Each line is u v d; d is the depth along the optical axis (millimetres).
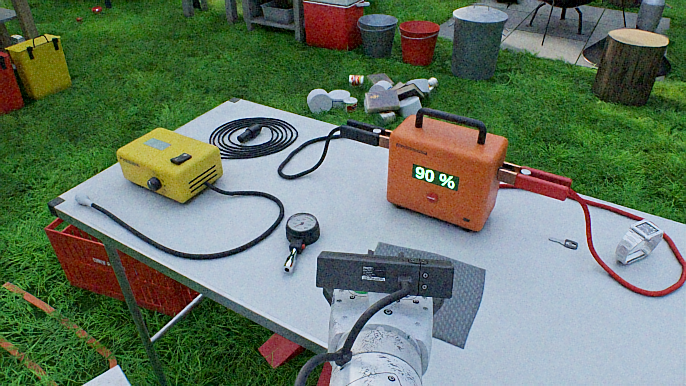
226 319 1622
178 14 4605
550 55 3657
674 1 4962
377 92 2776
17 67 2991
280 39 3931
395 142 901
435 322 755
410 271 440
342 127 988
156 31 4123
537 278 830
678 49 3763
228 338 1564
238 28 4180
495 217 966
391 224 952
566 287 812
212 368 1470
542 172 846
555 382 668
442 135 888
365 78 3205
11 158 2458
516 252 884
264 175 1095
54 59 3095
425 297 484
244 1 3964
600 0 4899
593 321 753
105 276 1661
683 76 3335
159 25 4324
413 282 441
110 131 2669
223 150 1176
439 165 876
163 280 1552
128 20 4372
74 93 3076
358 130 974
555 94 3018
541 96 3033
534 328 744
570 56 3642
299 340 749
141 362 1505
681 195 2138
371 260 444
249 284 826
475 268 850
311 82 3220
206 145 1035
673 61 3563
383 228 942
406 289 397
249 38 3937
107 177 1094
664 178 2257
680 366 682
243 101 1408
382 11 4509
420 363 407
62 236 1609
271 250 894
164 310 1653
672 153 2452
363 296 476
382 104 2726
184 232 937
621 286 812
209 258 873
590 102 2922
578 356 701
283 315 771
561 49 3766
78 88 3177
